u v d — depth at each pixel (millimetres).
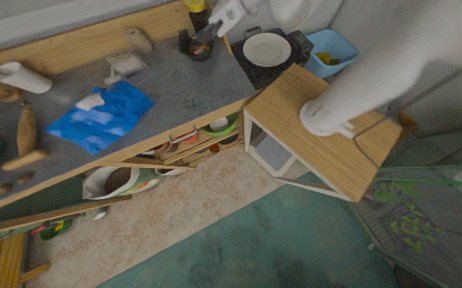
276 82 417
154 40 519
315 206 1022
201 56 420
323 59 817
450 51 125
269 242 947
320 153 329
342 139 340
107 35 447
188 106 404
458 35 112
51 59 438
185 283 879
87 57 475
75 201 786
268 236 961
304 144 339
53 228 1005
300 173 1120
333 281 860
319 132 339
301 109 367
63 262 946
